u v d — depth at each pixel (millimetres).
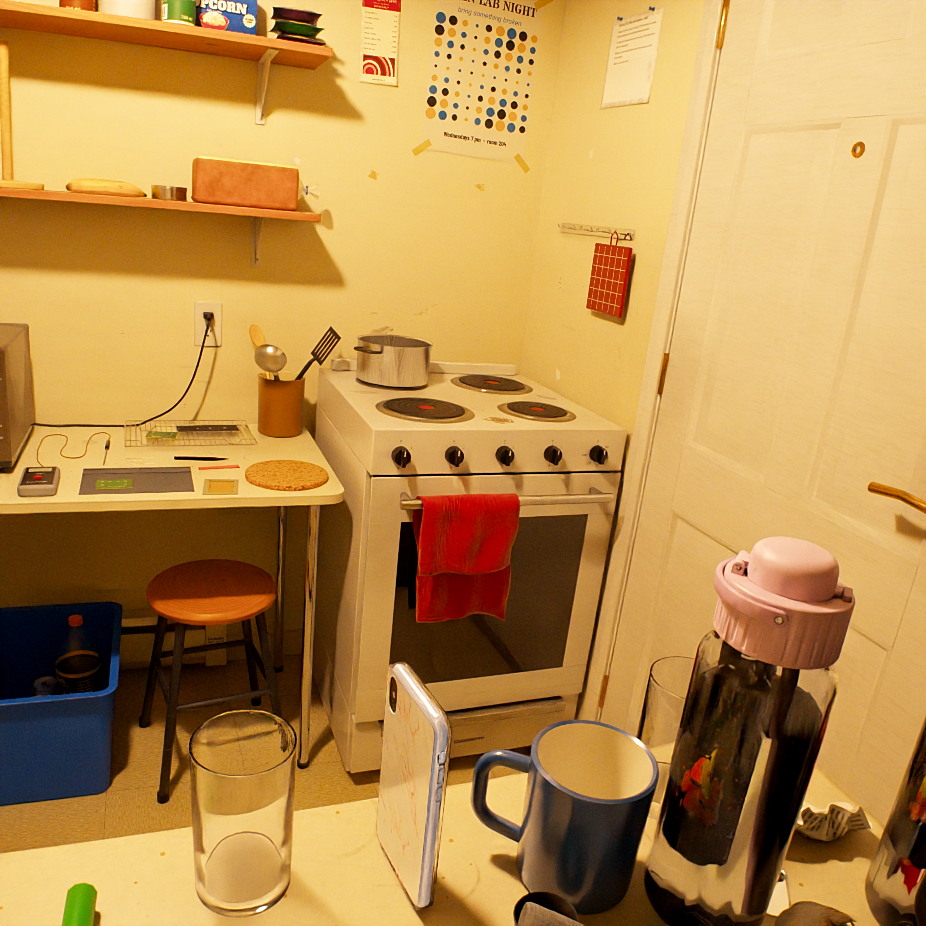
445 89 2002
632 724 1811
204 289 1959
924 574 1097
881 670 1179
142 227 1862
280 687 2211
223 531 2183
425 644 2042
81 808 1685
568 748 531
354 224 2037
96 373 1932
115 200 1646
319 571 2118
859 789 1203
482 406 1850
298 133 1916
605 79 1863
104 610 1982
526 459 1712
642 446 1736
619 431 1774
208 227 1914
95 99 1738
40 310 1840
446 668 1944
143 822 1671
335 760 1941
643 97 1715
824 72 1243
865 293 1199
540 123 2122
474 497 1620
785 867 540
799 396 1320
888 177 1151
